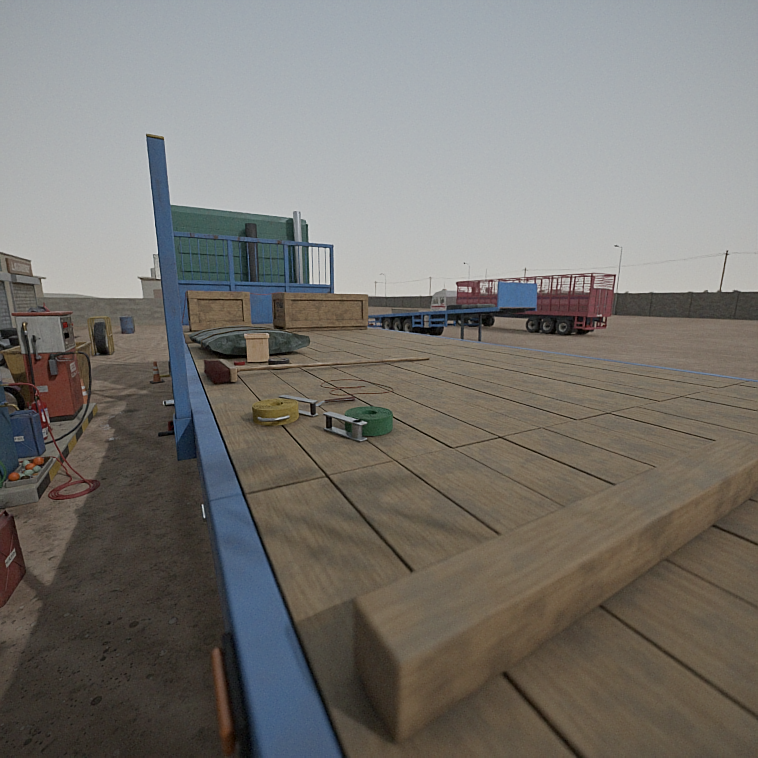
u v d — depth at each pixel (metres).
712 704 0.347
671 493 0.567
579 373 2.007
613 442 1.011
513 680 0.372
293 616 0.447
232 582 0.496
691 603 0.466
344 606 0.462
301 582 0.501
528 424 1.156
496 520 0.645
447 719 0.337
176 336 1.165
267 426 1.117
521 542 0.449
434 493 0.734
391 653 0.307
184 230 6.368
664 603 0.467
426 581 0.385
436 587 0.377
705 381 1.827
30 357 4.709
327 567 0.530
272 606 0.457
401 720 0.308
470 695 0.358
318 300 4.651
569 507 0.527
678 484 0.596
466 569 0.403
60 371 4.948
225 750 0.356
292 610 0.455
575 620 0.434
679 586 0.495
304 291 6.363
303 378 1.825
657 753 0.309
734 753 0.308
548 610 0.397
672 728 0.327
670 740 0.318
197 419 1.174
